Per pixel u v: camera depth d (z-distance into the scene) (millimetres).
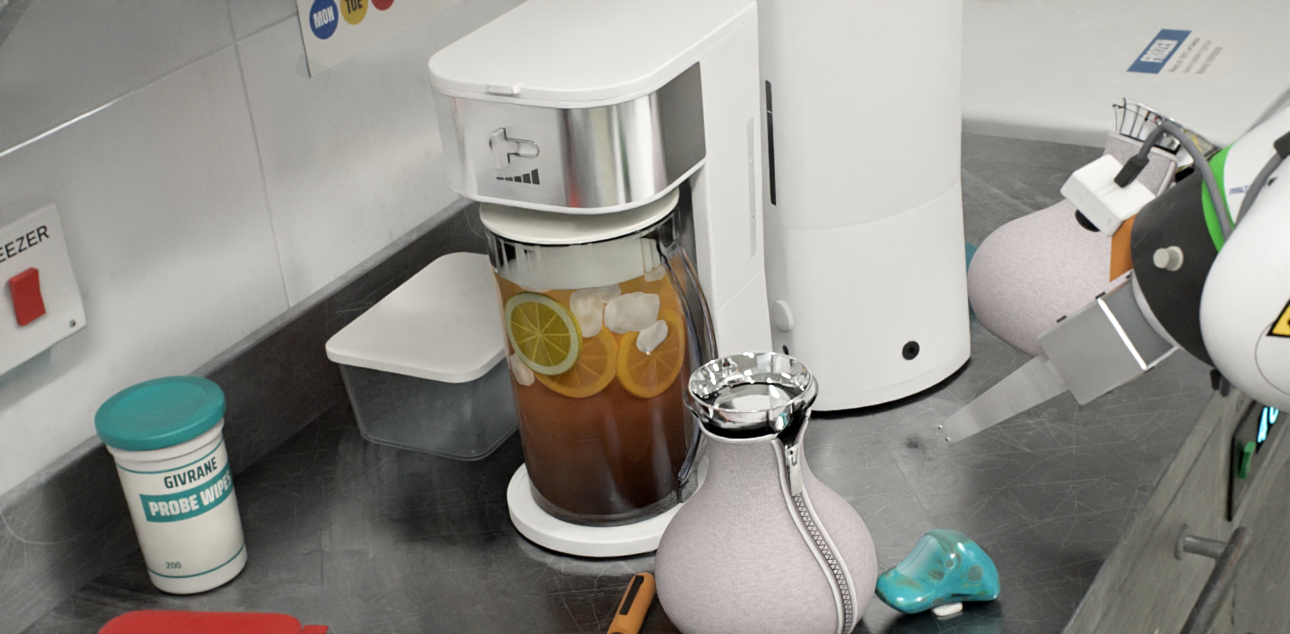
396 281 1663
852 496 1405
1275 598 1909
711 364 1216
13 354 1278
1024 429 1469
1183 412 1469
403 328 1529
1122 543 1321
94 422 1324
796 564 1186
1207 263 875
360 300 1623
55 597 1370
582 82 1200
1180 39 2221
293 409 1569
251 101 1493
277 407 1551
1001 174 1932
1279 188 745
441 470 1497
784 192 1443
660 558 1237
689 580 1203
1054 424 1471
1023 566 1303
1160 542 1436
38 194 1320
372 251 1658
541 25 1319
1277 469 1805
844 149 1417
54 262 1297
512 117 1220
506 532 1406
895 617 1264
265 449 1546
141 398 1354
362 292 1624
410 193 1692
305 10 1528
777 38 1380
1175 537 1477
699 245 1332
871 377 1506
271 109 1515
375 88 1625
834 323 1483
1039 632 1234
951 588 1243
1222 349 735
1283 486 1839
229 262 1501
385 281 1649
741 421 1163
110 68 1359
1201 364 1535
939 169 1472
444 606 1326
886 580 1252
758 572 1184
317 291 1592
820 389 1508
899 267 1478
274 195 1534
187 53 1423
